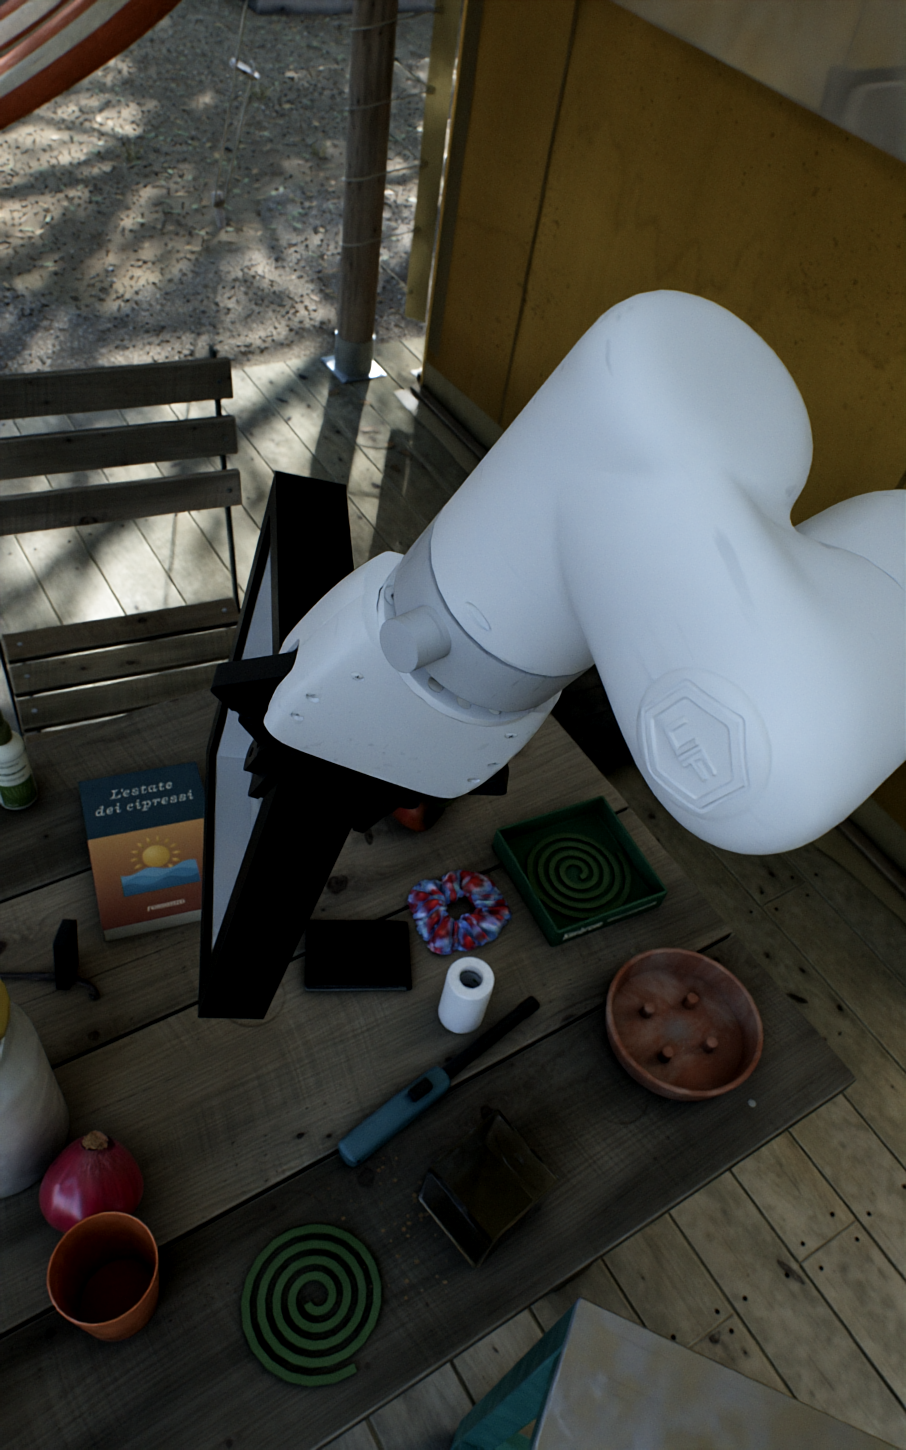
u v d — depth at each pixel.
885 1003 1.952
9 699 2.139
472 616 0.325
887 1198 1.708
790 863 2.147
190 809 1.086
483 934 1.041
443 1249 0.859
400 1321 0.820
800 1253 1.631
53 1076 0.827
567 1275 0.860
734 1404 0.813
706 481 0.254
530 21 2.249
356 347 3.058
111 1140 0.817
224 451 1.583
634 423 0.254
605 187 2.229
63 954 0.926
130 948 0.997
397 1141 0.912
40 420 2.776
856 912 2.082
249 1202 0.863
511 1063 0.974
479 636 0.327
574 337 2.482
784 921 2.043
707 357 0.265
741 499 0.254
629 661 0.272
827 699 0.240
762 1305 1.573
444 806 1.103
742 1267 1.605
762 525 0.254
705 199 2.015
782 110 1.807
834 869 2.147
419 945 1.043
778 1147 1.739
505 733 0.401
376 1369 0.796
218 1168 0.877
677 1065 0.990
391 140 4.393
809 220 1.834
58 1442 0.740
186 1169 0.873
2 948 0.979
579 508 0.273
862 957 2.013
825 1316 1.575
